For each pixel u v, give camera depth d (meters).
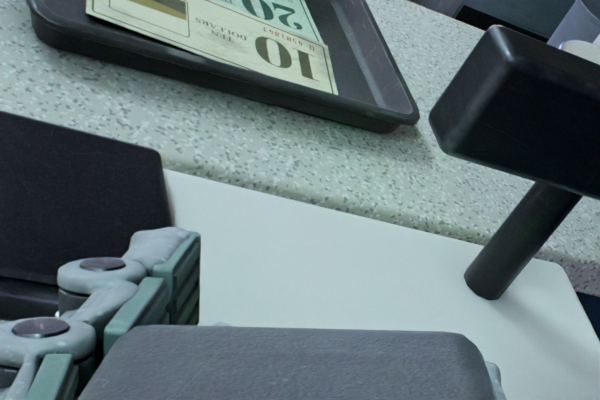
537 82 0.469
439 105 0.490
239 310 0.456
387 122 0.667
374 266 0.535
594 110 0.492
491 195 0.701
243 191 0.519
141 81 0.573
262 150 0.590
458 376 0.085
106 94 0.547
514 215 0.550
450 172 0.692
